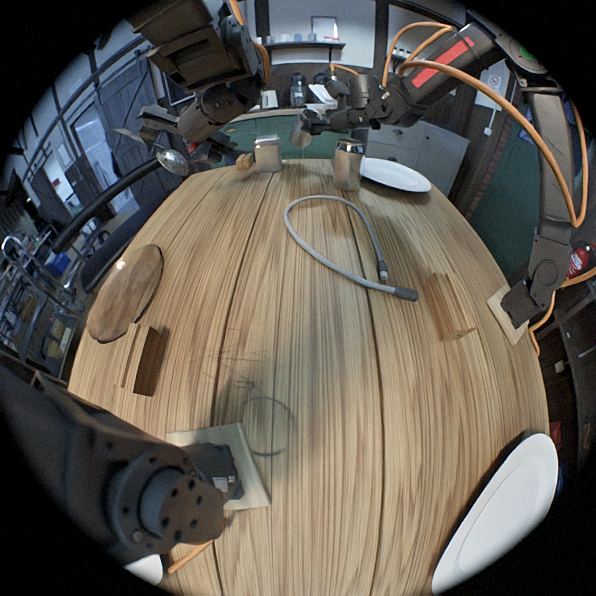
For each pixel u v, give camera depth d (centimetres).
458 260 26.3
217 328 20.4
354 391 16.5
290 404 16.0
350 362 18.2
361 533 7.4
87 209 69.6
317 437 14.1
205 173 51.3
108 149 156.3
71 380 13.3
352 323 20.6
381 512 9.0
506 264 114.2
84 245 133.0
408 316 20.8
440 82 10.2
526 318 15.0
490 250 135.1
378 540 6.8
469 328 15.7
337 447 13.4
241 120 107.9
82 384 13.6
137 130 114.2
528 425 9.3
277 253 26.8
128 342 15.3
